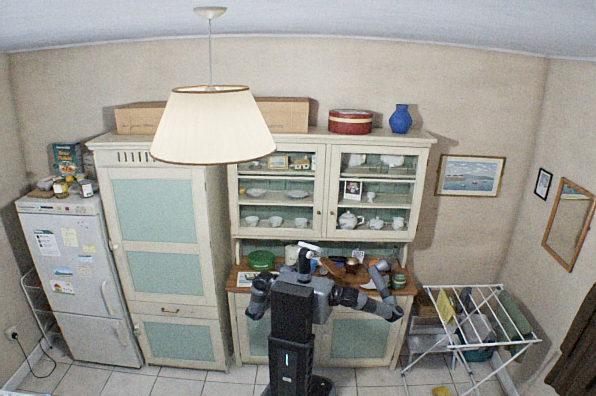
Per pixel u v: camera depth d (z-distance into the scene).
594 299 1.725
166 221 2.249
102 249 2.282
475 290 3.126
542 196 2.474
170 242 2.308
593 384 1.663
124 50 2.359
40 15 0.806
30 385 2.481
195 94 0.947
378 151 2.346
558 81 2.239
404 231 2.576
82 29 1.323
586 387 1.690
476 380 2.746
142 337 2.657
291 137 2.287
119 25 1.301
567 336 1.883
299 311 1.871
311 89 2.469
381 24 1.380
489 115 2.509
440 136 2.582
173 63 2.402
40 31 1.219
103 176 2.126
